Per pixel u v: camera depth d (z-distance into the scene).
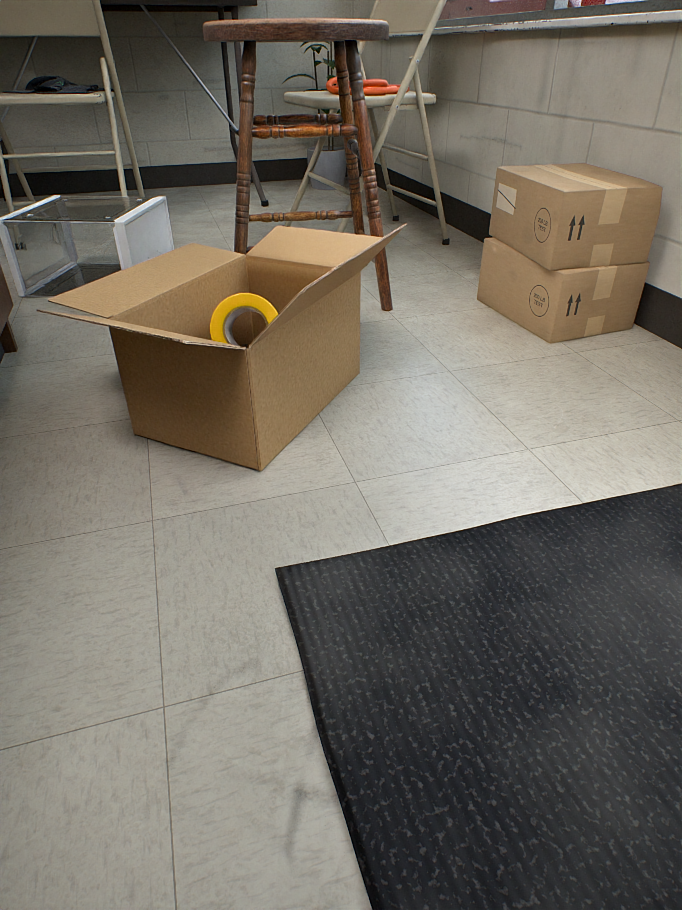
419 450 1.000
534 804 0.526
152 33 2.599
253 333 1.304
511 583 0.742
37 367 1.273
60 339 1.396
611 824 0.512
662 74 1.261
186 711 0.608
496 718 0.593
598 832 0.506
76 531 0.837
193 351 0.878
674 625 0.687
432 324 1.455
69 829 0.517
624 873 0.481
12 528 0.844
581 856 0.492
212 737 0.585
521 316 1.429
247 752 0.572
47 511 0.874
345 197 2.709
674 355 1.299
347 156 1.629
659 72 1.268
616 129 1.408
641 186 1.235
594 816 0.517
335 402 1.138
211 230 2.231
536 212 1.304
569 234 1.247
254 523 0.849
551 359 1.287
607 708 0.601
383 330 1.427
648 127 1.318
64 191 2.813
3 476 0.947
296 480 0.933
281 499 0.894
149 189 2.899
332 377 1.116
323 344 1.047
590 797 0.530
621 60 1.359
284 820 0.521
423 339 1.381
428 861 0.489
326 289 0.945
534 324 1.389
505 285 1.464
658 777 0.544
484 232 2.041
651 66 1.284
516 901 0.466
